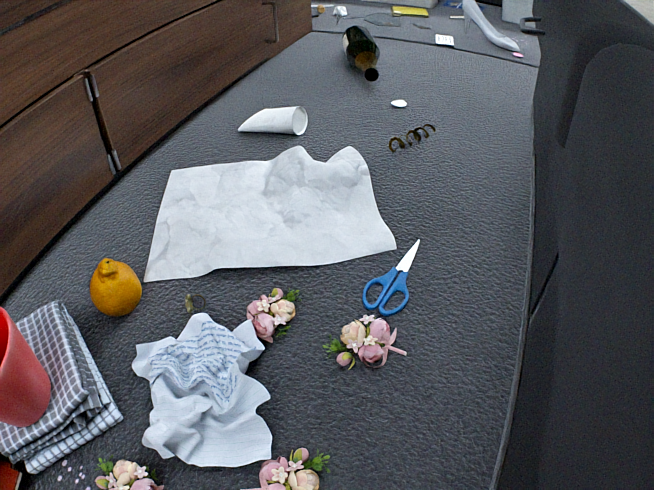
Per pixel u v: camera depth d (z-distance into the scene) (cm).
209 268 57.6
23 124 50.1
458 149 79.1
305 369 48.1
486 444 40.4
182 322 53.0
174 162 79.0
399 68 108.5
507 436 36.8
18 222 53.9
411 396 45.2
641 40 23.1
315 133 83.9
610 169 15.9
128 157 74.3
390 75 104.8
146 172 77.3
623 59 18.7
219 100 97.5
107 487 36.3
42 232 59.1
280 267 59.2
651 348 9.1
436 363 47.9
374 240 60.8
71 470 38.1
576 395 13.9
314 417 43.9
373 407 44.5
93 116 63.1
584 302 16.3
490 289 55.1
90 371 43.2
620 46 20.0
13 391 30.9
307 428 43.0
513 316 51.9
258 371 48.0
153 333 51.8
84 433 39.4
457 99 94.9
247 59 102.0
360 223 64.5
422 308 53.5
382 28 136.9
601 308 14.0
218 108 94.4
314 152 79.0
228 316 53.6
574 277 18.8
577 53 26.9
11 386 30.5
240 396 42.4
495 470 37.4
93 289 49.8
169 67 76.9
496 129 85.0
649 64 17.2
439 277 57.0
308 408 44.7
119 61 64.2
